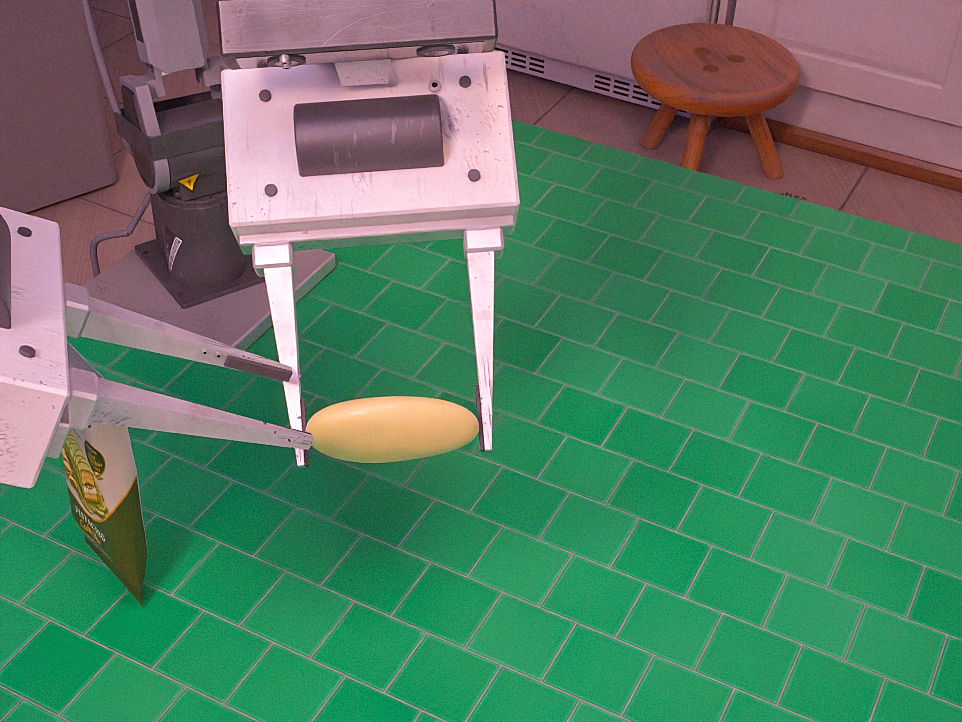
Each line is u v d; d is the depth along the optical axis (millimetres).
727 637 860
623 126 2881
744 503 956
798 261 1196
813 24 2624
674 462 987
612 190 1280
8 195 2478
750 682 833
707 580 898
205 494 946
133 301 1094
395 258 1181
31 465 503
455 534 923
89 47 2429
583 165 1315
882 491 969
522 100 2959
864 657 851
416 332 1099
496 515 939
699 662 844
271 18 593
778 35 2672
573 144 1346
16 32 2325
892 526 942
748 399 1045
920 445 1010
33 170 2484
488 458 984
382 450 622
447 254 1188
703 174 1308
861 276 1181
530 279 1162
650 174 1305
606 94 2915
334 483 959
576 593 885
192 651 838
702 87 2448
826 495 964
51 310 534
